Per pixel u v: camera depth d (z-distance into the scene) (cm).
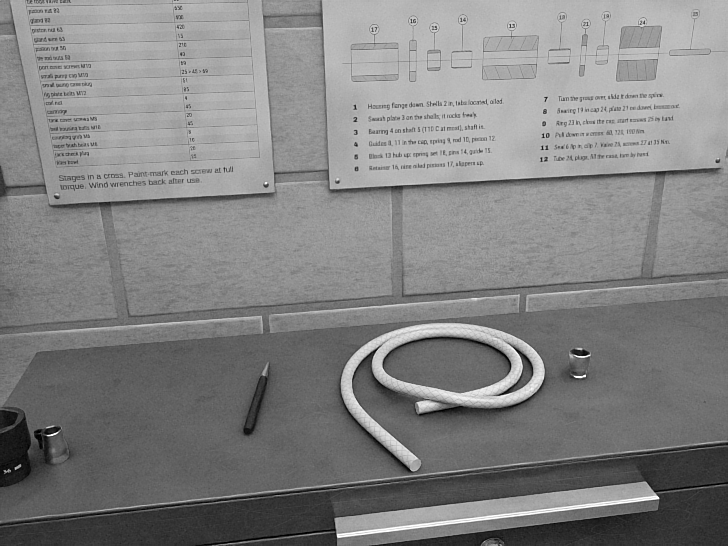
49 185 90.8
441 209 100.6
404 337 91.1
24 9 83.0
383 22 89.5
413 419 75.3
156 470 67.9
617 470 69.8
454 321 98.1
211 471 67.6
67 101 87.4
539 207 102.7
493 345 89.8
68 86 86.8
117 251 96.0
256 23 87.4
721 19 95.9
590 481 69.8
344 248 100.6
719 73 98.7
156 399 80.2
